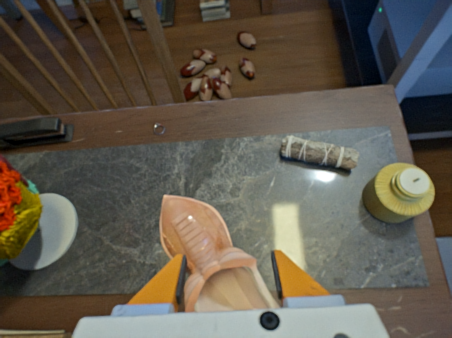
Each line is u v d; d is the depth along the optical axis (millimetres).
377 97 514
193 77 1509
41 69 761
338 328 102
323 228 440
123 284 444
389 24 1012
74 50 1681
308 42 1505
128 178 509
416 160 1214
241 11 1639
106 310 437
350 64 1425
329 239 433
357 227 435
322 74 1423
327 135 495
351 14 1238
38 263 466
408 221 429
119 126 556
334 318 105
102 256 464
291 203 459
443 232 1102
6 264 478
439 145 1226
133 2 1547
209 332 103
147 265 451
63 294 450
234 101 546
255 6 1641
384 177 397
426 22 614
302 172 476
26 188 391
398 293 401
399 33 988
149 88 826
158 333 104
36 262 467
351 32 1204
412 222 428
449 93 1052
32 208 389
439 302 391
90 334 105
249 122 526
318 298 131
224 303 173
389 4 1039
